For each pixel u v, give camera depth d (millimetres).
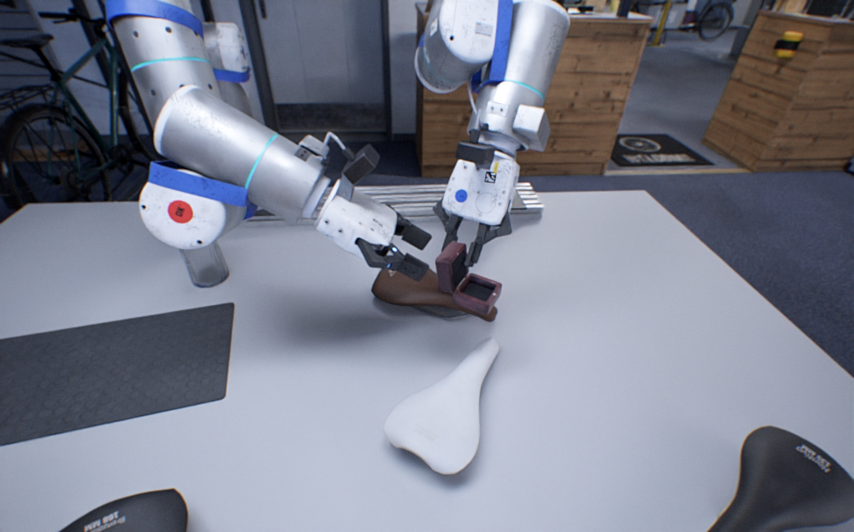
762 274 2243
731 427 686
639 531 558
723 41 8656
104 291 913
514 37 574
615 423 686
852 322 1960
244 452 631
